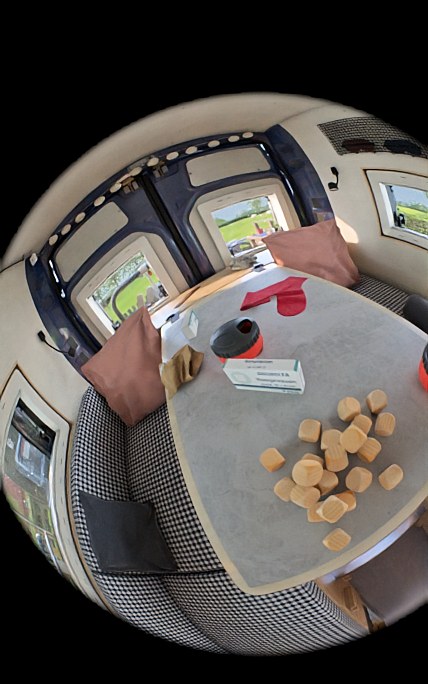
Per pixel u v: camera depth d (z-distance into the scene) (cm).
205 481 24.7
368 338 31.1
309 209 79.6
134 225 52.4
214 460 26.7
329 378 29.1
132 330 59.2
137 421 72.5
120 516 30.2
